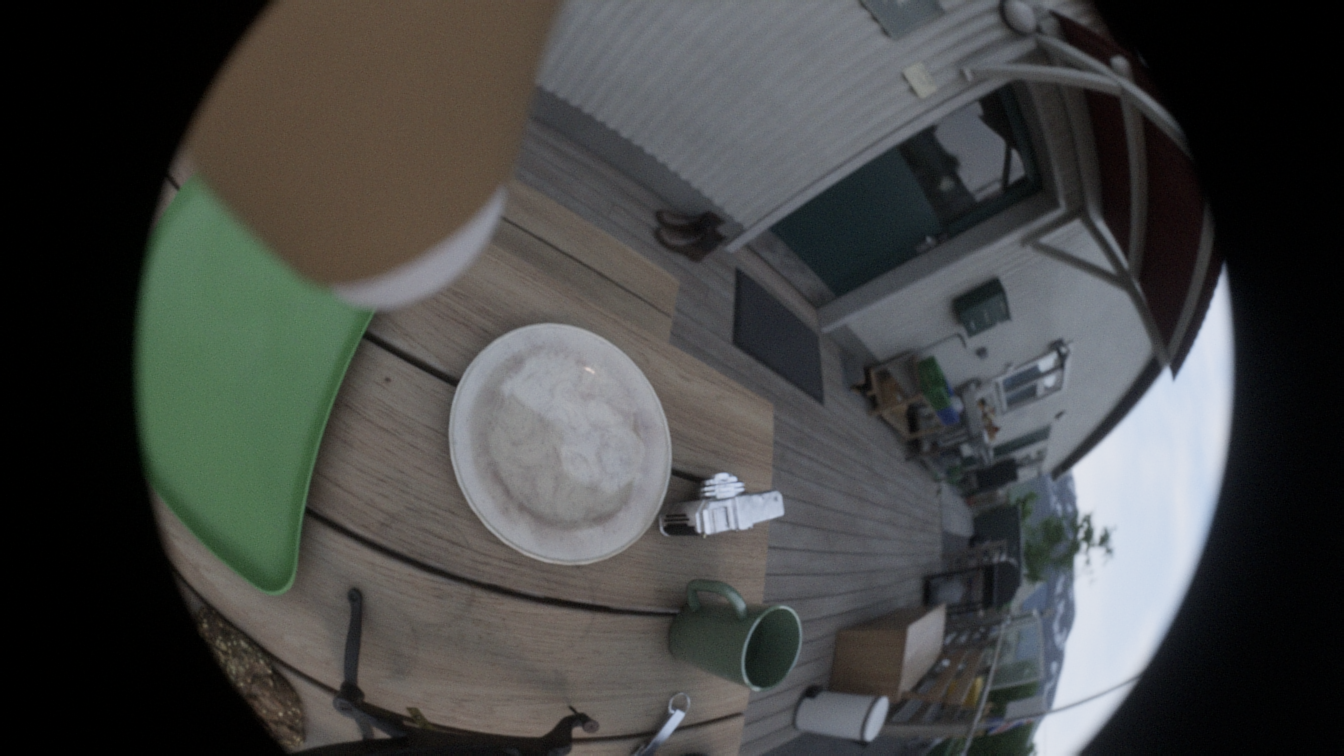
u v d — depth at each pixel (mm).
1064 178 936
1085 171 761
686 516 285
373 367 194
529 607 210
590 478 281
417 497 190
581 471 278
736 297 1907
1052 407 2919
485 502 209
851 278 2285
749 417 447
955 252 1741
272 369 125
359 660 101
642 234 1599
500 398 249
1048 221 1225
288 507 110
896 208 1737
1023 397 2982
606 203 1516
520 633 196
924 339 2406
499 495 219
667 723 212
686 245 1673
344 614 113
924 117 1084
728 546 353
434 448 211
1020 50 518
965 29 624
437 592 171
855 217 1875
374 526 159
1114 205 677
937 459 3300
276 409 123
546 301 316
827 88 1144
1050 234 1237
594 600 245
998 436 3785
